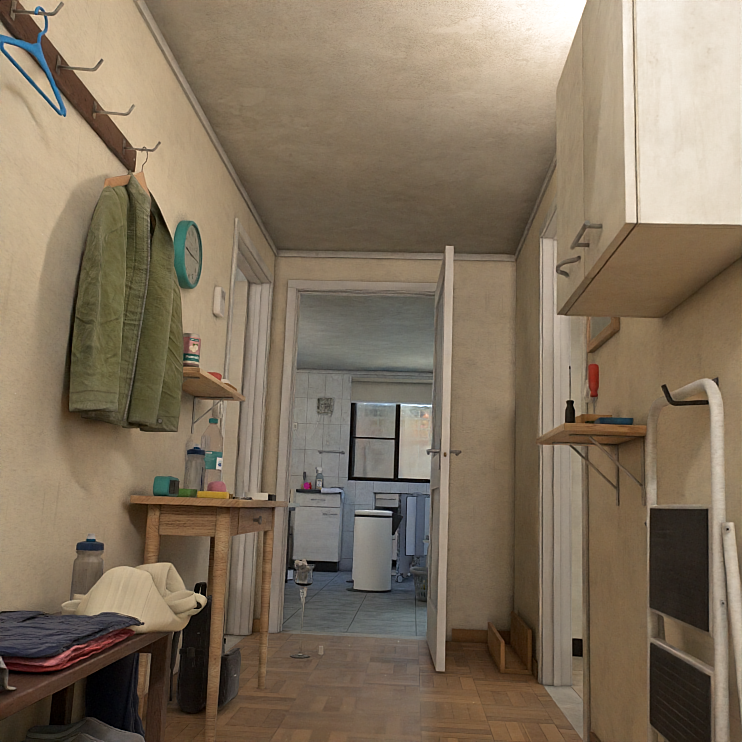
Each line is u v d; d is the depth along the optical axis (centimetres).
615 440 217.6
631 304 178.9
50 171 193.4
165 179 279.7
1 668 117.0
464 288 484.3
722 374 151.6
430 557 447.0
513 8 247.1
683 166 130.1
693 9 134.8
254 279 466.8
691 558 141.2
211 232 342.8
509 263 485.6
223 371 371.0
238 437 461.3
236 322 470.1
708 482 157.2
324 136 338.3
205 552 348.0
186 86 297.2
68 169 203.2
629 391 217.7
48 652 129.6
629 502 214.5
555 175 350.1
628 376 219.2
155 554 248.0
